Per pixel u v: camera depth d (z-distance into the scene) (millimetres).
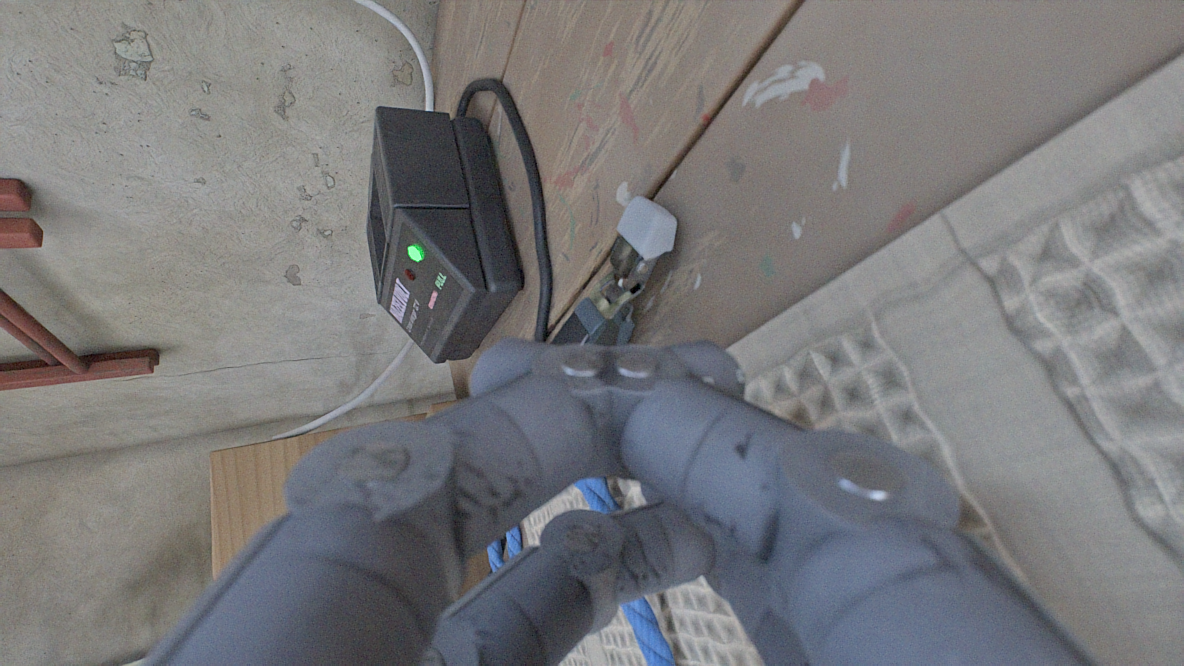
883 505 59
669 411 80
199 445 1055
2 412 752
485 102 316
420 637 53
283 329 775
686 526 116
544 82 240
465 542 68
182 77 389
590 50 201
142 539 955
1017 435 87
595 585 104
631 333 188
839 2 110
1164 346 71
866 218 109
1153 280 71
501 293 277
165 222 515
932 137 96
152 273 577
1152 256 71
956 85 92
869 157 107
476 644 88
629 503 206
